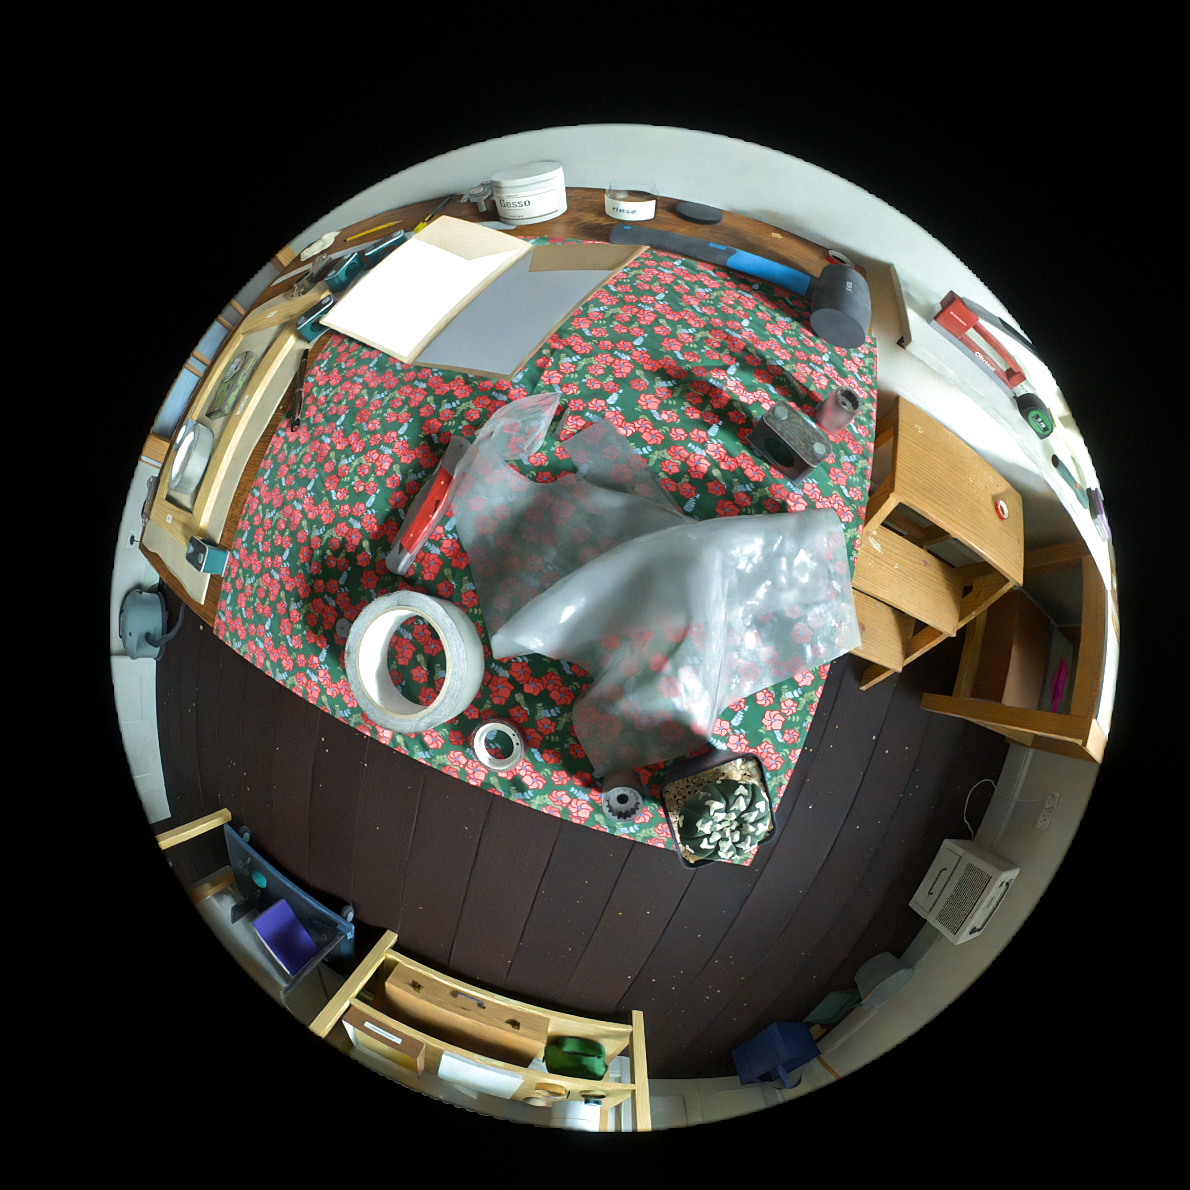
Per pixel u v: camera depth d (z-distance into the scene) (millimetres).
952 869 1050
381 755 1226
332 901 1211
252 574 355
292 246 354
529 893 1215
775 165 218
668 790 287
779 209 337
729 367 358
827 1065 808
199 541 308
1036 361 239
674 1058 1186
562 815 349
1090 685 420
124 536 737
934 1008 619
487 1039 911
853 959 1200
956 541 1073
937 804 1216
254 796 1221
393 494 356
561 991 1203
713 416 357
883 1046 671
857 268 365
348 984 773
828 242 367
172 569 356
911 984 967
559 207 347
